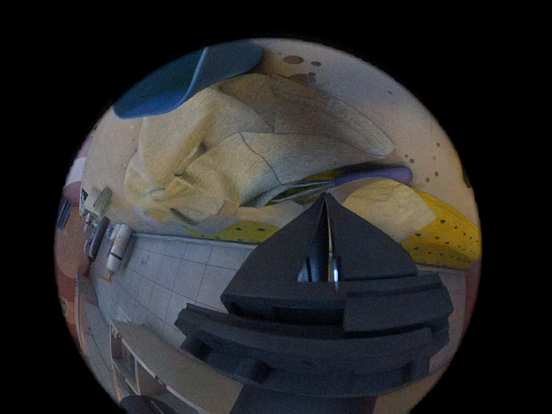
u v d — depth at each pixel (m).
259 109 0.099
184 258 0.454
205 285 0.398
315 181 0.166
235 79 0.060
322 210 0.071
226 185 0.183
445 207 0.099
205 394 0.173
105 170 0.168
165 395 0.201
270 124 0.115
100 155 0.115
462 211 0.070
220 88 0.068
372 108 0.063
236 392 0.217
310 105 0.084
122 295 0.476
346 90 0.058
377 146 0.097
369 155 0.102
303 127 0.106
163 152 0.124
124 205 0.333
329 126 0.099
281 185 0.171
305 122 0.101
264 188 0.183
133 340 0.231
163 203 0.246
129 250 0.583
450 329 0.136
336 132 0.104
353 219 0.052
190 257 0.449
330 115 0.088
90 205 0.226
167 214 0.318
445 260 0.196
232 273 0.394
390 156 0.102
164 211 0.308
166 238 0.504
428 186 0.099
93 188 0.227
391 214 0.175
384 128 0.076
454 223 0.102
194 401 0.137
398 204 0.153
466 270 0.154
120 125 0.077
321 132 0.108
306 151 0.130
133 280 0.487
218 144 0.135
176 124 0.105
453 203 0.080
